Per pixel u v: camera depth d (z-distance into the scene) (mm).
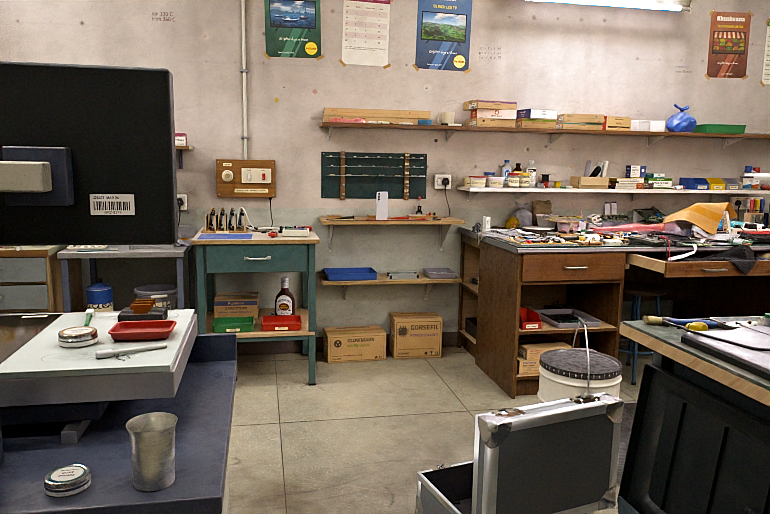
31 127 867
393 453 2605
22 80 856
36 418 1068
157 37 3488
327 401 3152
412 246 3967
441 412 3037
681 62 4129
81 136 881
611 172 4155
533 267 3115
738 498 1426
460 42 3822
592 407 1836
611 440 1890
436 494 2006
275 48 3618
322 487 2326
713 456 1512
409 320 3817
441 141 3897
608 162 3947
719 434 1501
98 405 1086
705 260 3231
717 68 4185
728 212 3637
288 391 3278
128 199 906
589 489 1883
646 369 1736
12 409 1058
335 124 3535
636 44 4048
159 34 3488
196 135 3609
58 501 874
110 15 3425
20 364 1050
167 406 1212
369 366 3697
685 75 4149
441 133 3889
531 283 3146
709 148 4269
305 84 3683
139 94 888
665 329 1654
